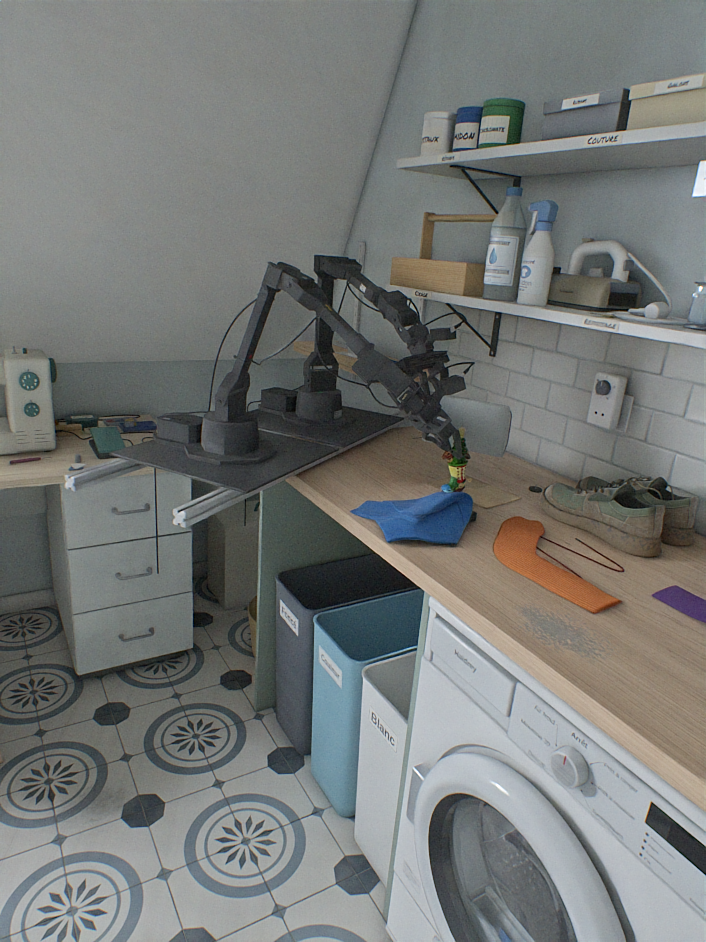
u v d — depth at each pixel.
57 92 1.695
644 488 1.307
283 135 2.037
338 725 1.599
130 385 2.403
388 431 1.913
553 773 0.860
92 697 2.029
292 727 1.880
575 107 1.245
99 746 1.837
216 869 1.503
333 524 1.941
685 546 1.266
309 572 1.917
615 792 0.797
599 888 0.818
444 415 1.342
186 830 1.597
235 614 2.548
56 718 1.928
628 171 1.383
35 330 2.133
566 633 0.932
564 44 1.488
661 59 1.291
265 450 1.498
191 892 1.444
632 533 1.208
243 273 2.323
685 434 1.333
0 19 1.539
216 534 2.561
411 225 2.066
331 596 1.988
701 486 1.315
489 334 1.807
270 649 1.973
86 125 1.779
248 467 1.404
